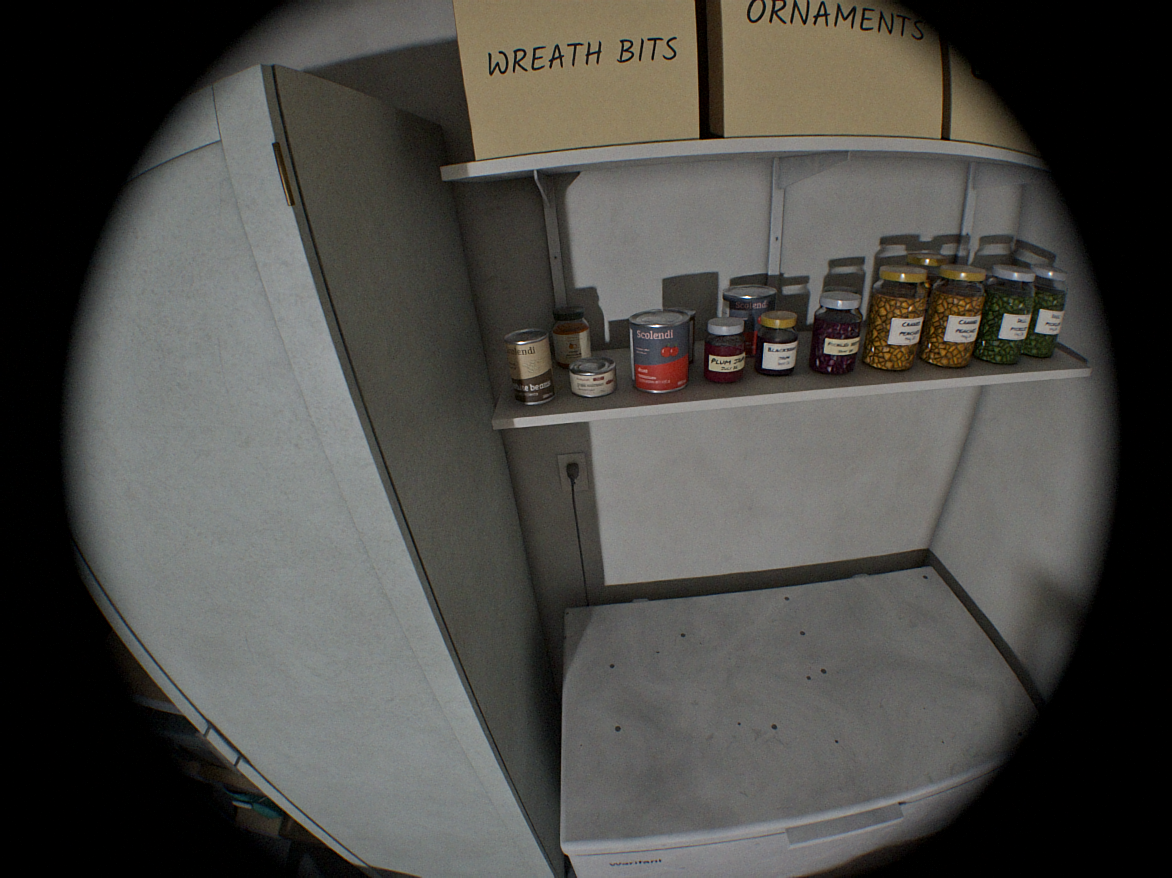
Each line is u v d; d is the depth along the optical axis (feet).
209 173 1.104
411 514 1.790
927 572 4.084
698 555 4.352
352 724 2.385
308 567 1.798
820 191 2.860
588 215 2.914
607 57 1.741
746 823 2.551
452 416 2.424
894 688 3.171
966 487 3.853
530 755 3.439
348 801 2.930
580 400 2.575
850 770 2.725
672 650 3.723
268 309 1.300
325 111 1.304
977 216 2.917
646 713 3.275
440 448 2.195
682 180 2.825
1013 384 3.227
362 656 2.080
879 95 1.797
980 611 3.697
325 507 1.654
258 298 1.282
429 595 1.898
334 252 1.359
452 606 2.141
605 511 4.066
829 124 1.864
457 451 2.454
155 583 1.851
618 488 3.950
